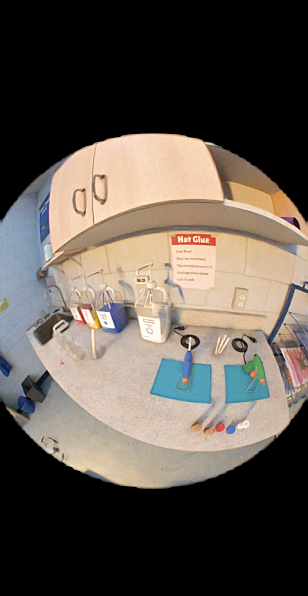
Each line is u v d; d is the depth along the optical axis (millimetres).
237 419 161
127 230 413
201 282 514
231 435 120
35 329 716
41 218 518
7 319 488
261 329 462
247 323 487
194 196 138
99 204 194
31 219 456
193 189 127
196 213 227
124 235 502
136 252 539
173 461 289
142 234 480
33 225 543
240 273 415
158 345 524
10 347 487
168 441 161
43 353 462
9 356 438
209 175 89
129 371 407
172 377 367
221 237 366
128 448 428
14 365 482
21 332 702
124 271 627
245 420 131
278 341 461
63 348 520
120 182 146
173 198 155
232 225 270
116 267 625
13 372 426
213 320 560
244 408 183
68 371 384
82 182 140
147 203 175
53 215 230
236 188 176
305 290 180
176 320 642
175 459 307
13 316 585
